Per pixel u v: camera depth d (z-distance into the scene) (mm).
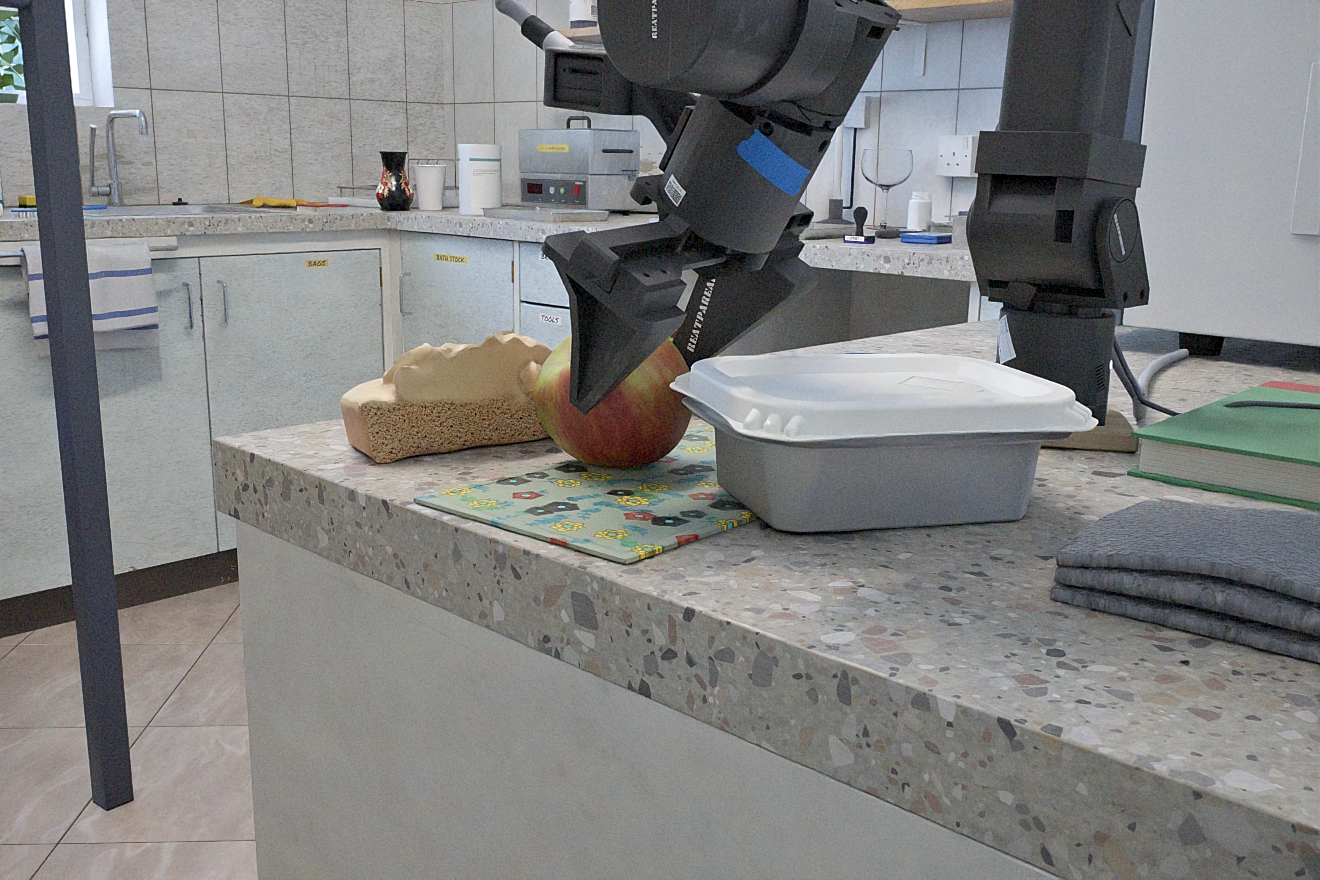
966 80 2660
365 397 601
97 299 2602
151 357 2804
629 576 449
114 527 2810
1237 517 456
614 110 532
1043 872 339
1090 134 607
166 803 2049
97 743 1999
